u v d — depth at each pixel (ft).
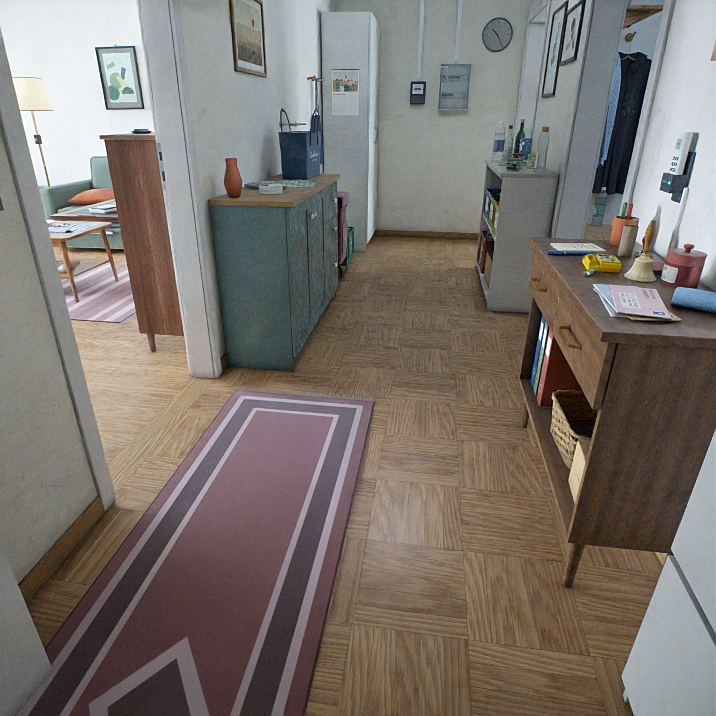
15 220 4.130
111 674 3.910
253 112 9.328
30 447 4.468
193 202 7.202
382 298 12.172
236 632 4.248
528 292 11.118
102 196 15.721
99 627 4.275
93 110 17.012
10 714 3.570
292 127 11.919
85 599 4.524
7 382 4.167
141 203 8.096
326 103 14.587
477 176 17.228
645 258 4.532
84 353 9.291
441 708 3.715
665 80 5.637
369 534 5.290
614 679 3.904
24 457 4.406
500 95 16.097
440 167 17.286
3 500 4.203
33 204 4.240
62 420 4.857
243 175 9.066
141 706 3.696
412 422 7.237
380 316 11.075
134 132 8.171
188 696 3.766
